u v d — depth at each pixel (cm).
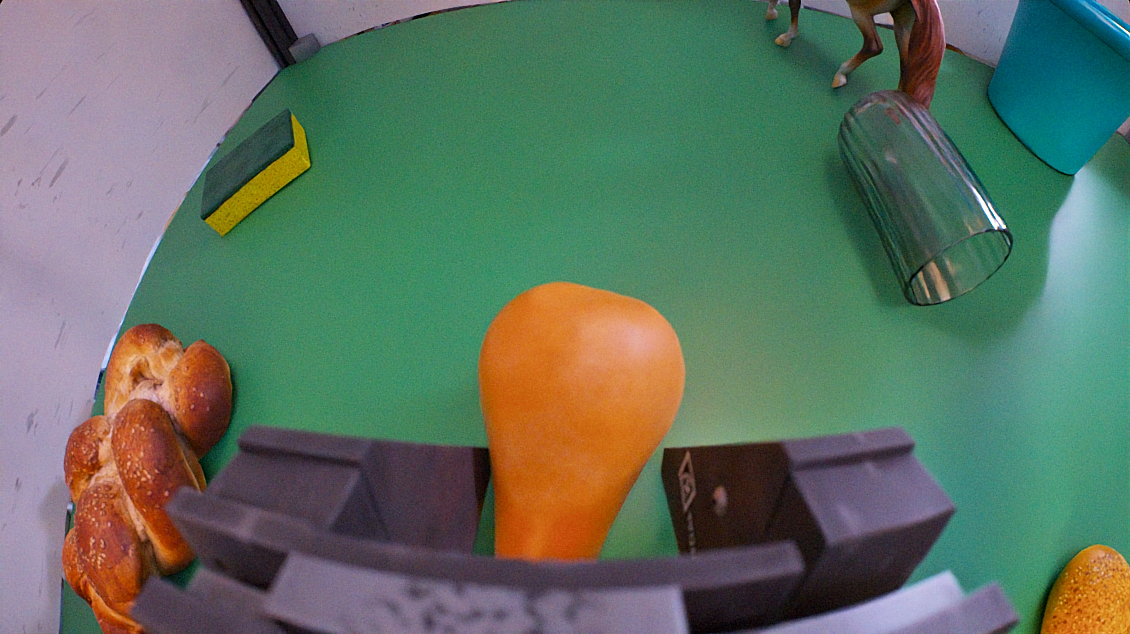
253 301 23.5
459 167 25.1
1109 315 13.0
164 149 29.4
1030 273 16.0
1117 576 5.4
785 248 19.3
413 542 7.0
